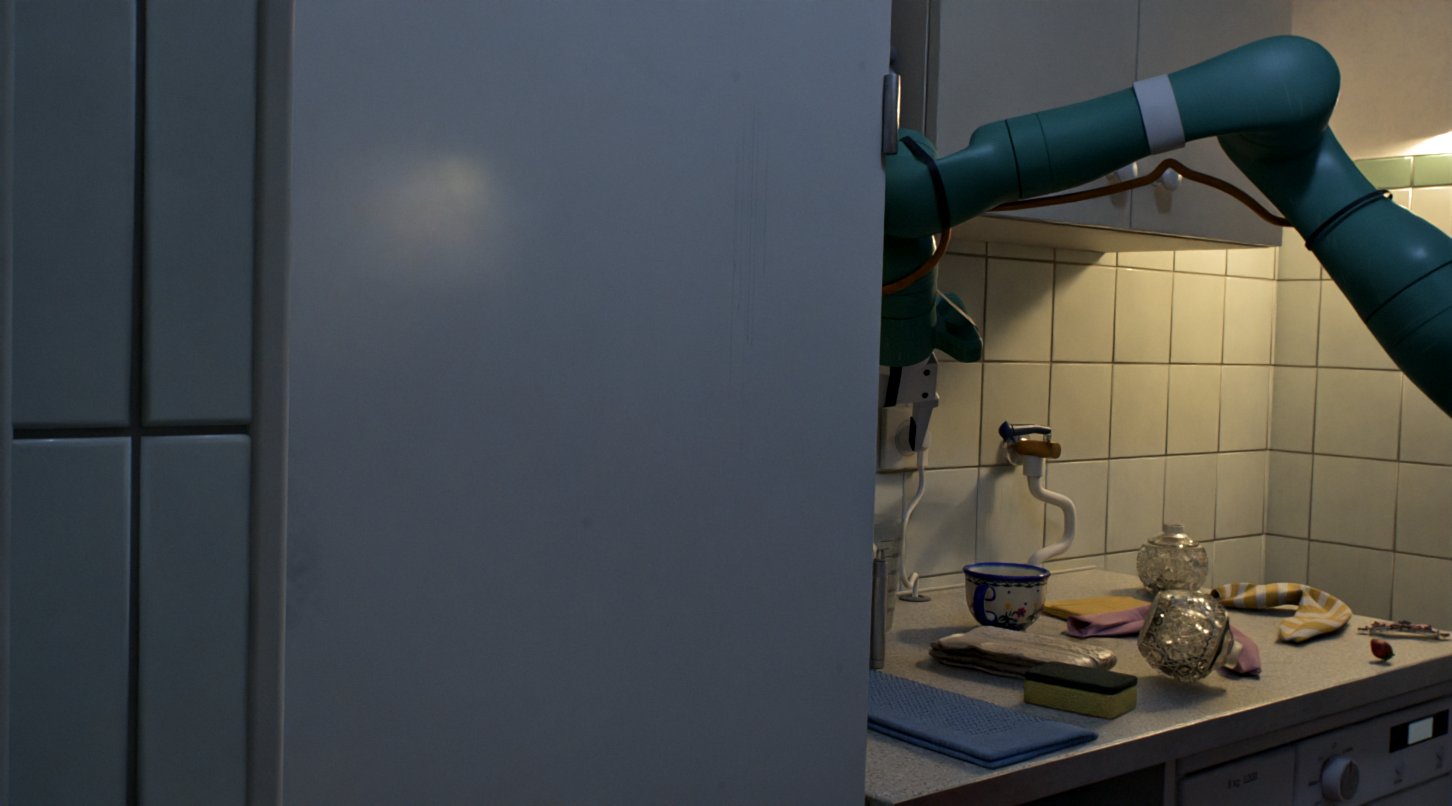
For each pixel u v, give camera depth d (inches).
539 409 35.96
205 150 17.21
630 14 37.11
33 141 16.00
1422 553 93.53
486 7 34.45
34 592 16.24
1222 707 56.11
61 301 16.27
